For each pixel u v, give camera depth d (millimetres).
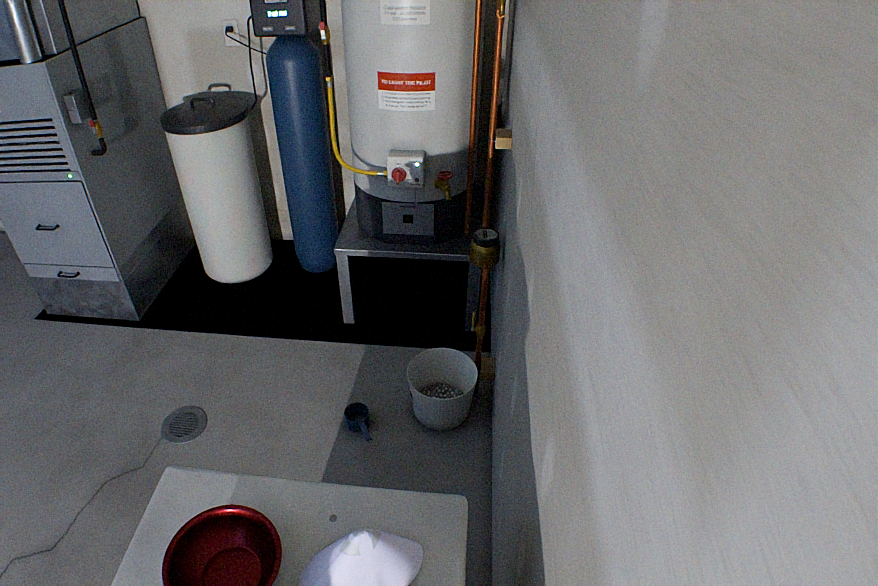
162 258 2587
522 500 999
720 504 258
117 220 2198
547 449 776
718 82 283
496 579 1366
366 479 1779
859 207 169
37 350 2258
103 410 1998
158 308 2488
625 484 414
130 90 2197
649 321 387
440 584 699
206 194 2305
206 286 2619
